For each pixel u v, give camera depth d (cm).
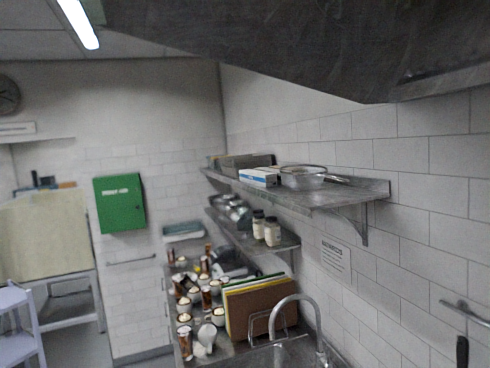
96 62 234.4
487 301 66.5
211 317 166.2
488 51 56.5
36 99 226.0
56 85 228.6
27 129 225.6
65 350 295.3
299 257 156.2
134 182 237.1
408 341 90.4
